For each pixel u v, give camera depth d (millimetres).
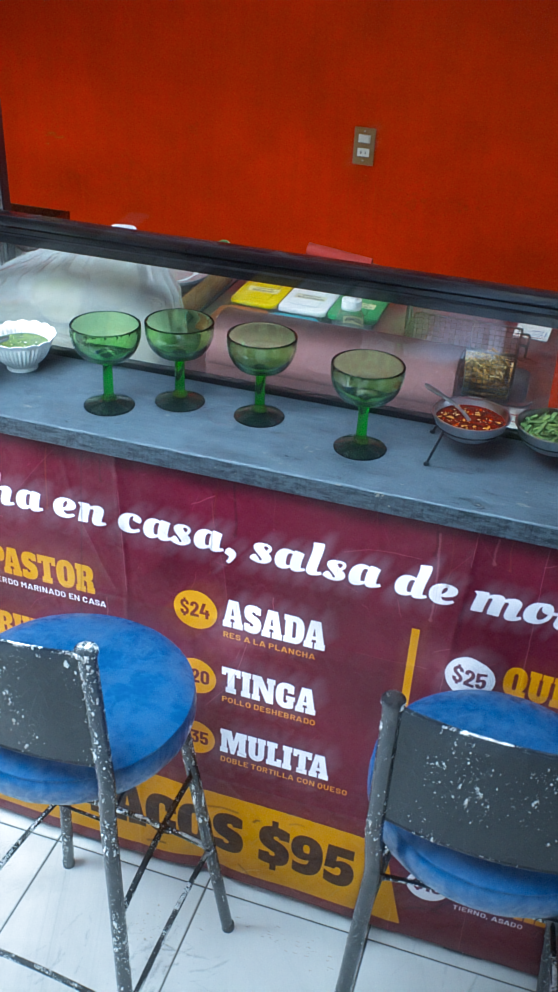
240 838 1877
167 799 1888
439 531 1397
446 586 1440
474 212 3033
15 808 2058
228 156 3252
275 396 1624
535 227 2985
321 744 1685
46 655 1111
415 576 1449
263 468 1415
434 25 2820
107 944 1852
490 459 1472
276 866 1886
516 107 2842
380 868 1231
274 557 1513
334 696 1619
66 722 1177
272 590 1547
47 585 1697
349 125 3051
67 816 1867
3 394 1579
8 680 1154
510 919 1755
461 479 1415
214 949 1855
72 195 3553
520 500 1372
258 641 1609
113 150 3403
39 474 1581
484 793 1067
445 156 2985
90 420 1515
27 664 1127
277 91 3085
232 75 3116
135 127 3330
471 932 1805
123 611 1673
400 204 3110
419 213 3100
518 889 1162
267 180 3241
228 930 1879
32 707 1173
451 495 1374
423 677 1538
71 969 1805
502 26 2754
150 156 3361
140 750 1318
